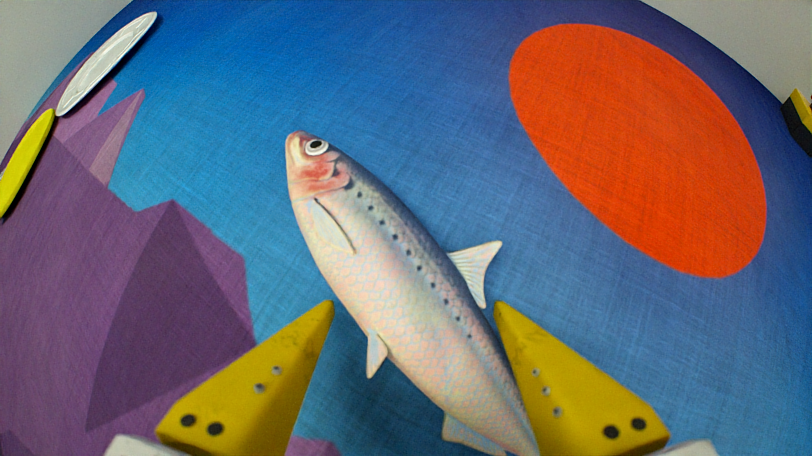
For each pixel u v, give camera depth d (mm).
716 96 213
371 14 266
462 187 175
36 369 124
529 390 88
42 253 177
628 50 236
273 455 65
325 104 211
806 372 89
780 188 164
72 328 145
